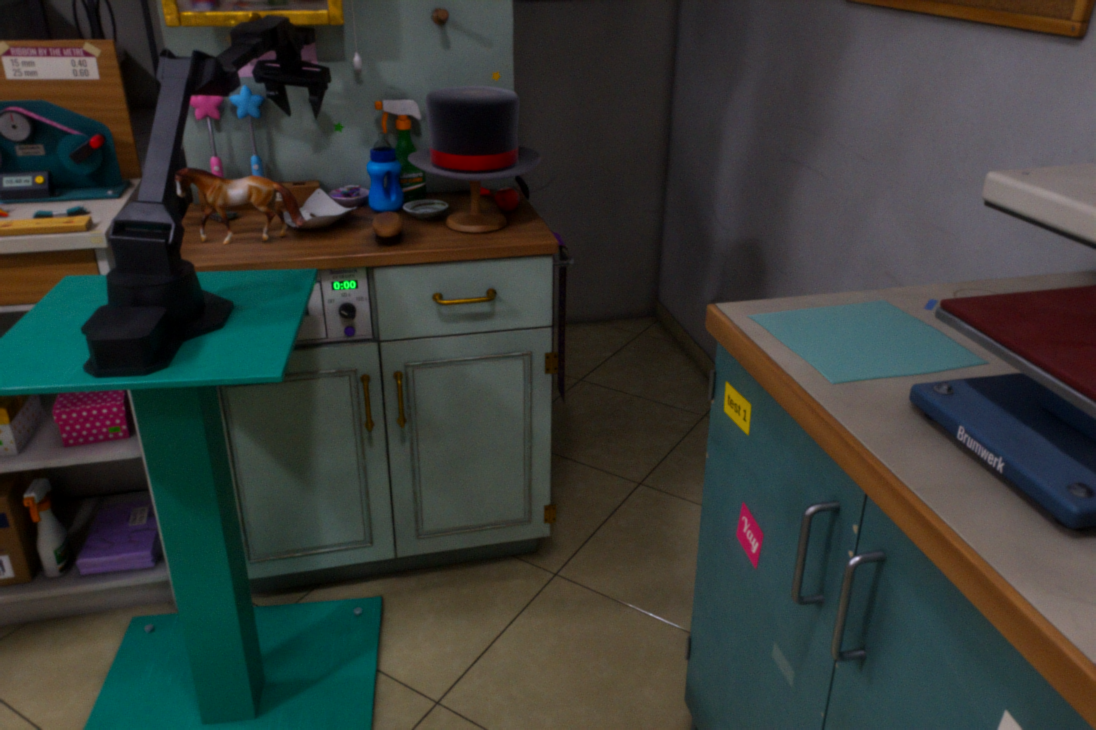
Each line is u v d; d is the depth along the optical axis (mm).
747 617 1346
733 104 2675
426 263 1748
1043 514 858
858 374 1116
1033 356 887
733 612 1397
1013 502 875
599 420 2779
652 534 2264
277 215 1923
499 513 2043
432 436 1917
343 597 2060
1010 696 798
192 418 1444
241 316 1430
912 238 1894
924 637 913
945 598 873
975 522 846
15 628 1985
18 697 1812
